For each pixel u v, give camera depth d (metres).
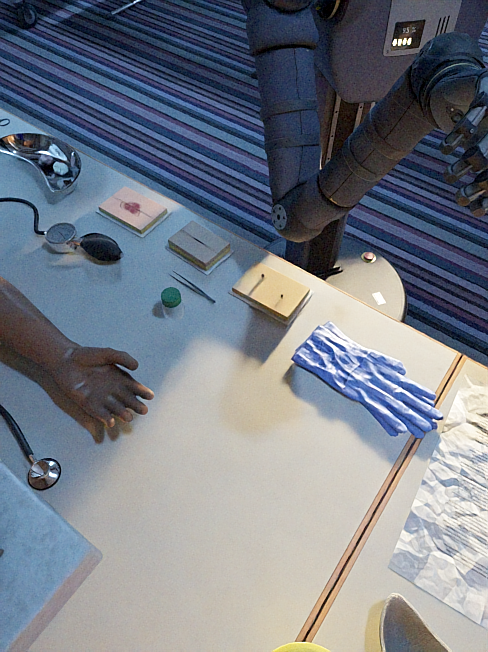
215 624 0.583
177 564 0.620
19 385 0.766
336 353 0.790
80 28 3.007
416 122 0.555
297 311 0.845
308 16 0.674
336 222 1.348
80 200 1.015
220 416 0.736
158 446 0.709
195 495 0.669
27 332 0.730
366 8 0.722
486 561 0.623
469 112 0.356
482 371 0.782
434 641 0.548
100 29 3.002
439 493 0.671
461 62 0.454
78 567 0.169
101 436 0.718
